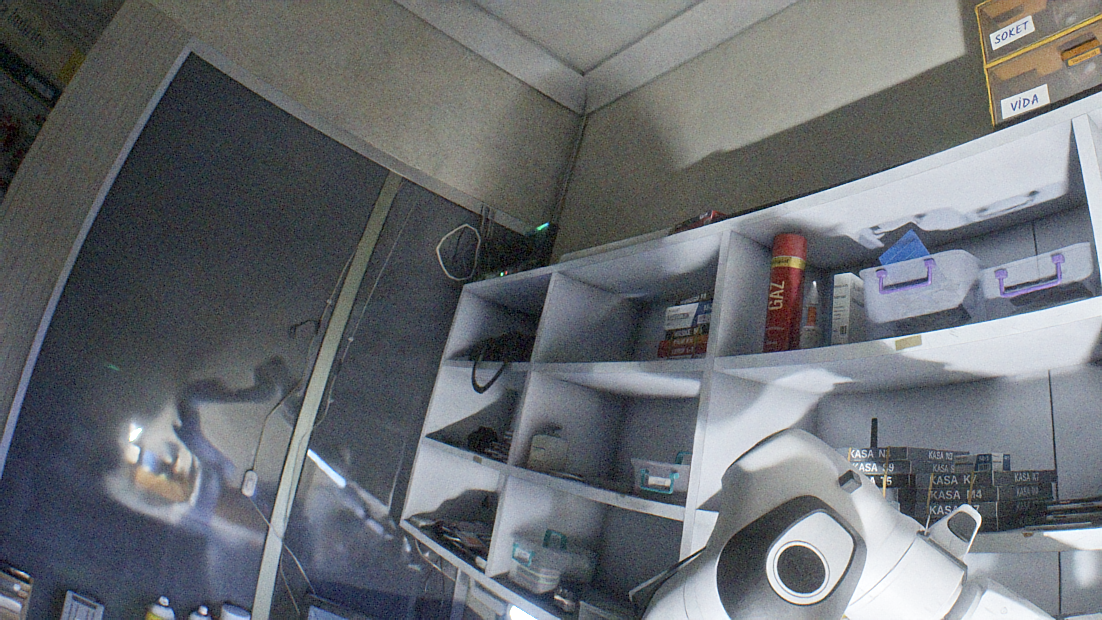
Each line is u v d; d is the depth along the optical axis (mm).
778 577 283
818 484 369
